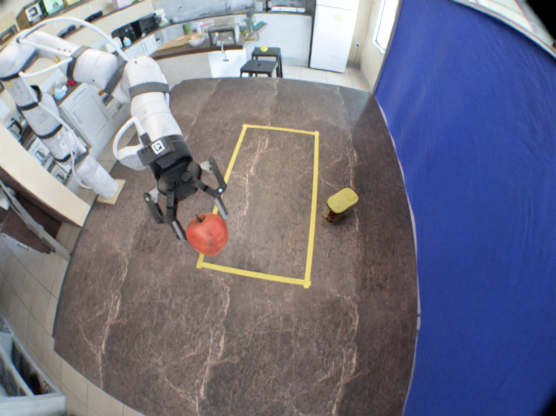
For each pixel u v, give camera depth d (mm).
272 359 459
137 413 824
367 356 442
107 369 422
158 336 486
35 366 775
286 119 858
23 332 946
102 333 477
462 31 205
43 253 1370
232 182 707
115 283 555
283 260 579
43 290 1193
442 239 439
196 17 1965
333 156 750
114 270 575
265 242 606
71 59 166
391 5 1292
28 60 111
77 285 546
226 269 573
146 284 555
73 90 1199
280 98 945
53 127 310
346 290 531
